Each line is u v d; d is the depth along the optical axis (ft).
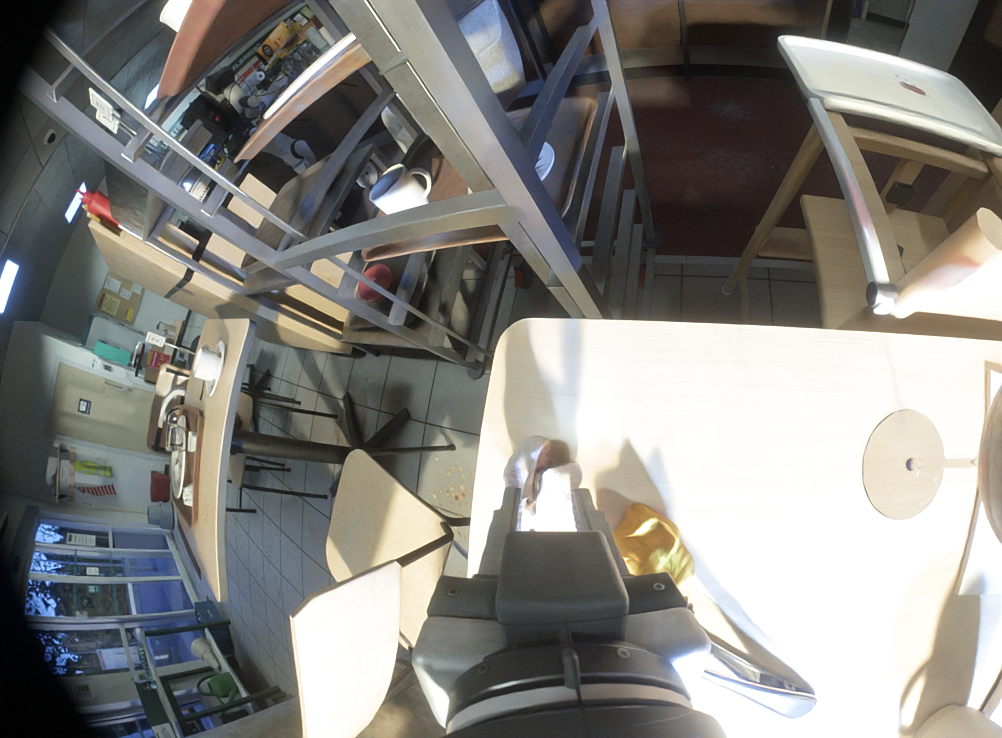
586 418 0.806
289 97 0.591
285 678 2.401
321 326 3.096
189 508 1.105
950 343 0.656
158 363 2.184
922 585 0.475
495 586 0.275
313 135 5.670
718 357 0.793
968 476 0.532
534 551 0.258
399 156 6.071
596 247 1.823
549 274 1.259
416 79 0.491
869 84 1.013
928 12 2.572
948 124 0.822
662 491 0.716
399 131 3.429
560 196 1.370
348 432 3.820
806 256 2.286
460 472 3.321
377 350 4.082
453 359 2.681
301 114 4.888
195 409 1.341
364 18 0.321
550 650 0.167
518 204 0.729
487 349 3.210
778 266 3.390
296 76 2.970
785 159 3.878
